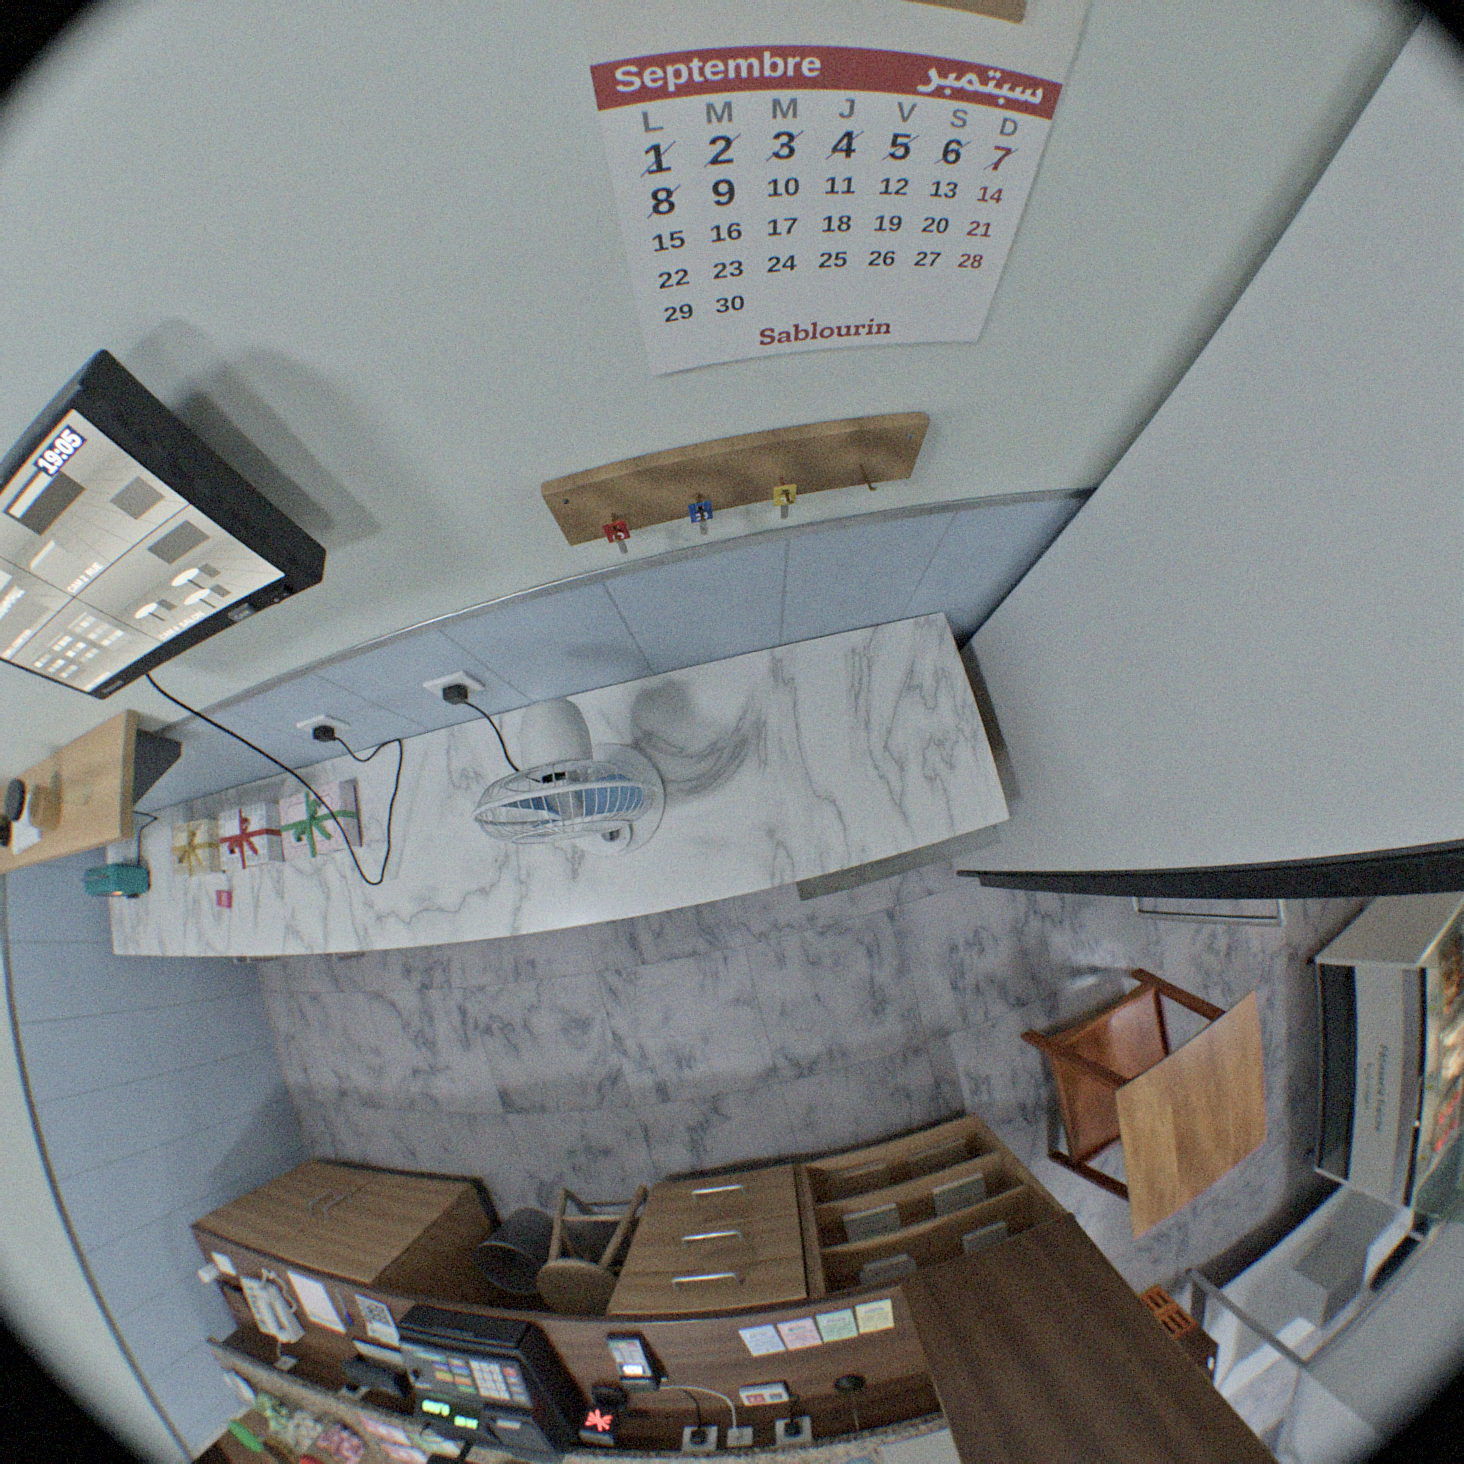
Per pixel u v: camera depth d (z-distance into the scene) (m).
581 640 0.856
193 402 0.233
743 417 0.482
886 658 1.075
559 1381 0.579
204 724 0.687
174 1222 0.587
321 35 0.073
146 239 0.109
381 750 1.037
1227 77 0.115
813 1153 1.467
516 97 0.156
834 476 0.574
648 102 0.180
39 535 0.164
